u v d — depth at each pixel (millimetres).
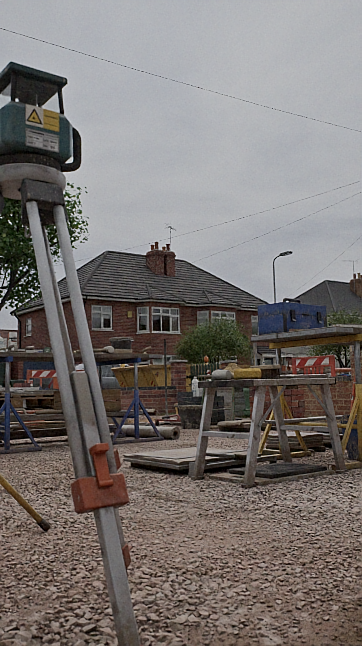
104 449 999
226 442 5405
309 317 4028
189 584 1518
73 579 1577
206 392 3336
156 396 11989
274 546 1854
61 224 1199
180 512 2405
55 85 1287
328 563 1666
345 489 2816
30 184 1193
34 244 1149
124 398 11560
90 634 1223
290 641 1164
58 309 1385
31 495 2867
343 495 2705
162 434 5915
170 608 1355
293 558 1707
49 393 7389
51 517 2360
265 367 3166
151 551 1832
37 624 1290
